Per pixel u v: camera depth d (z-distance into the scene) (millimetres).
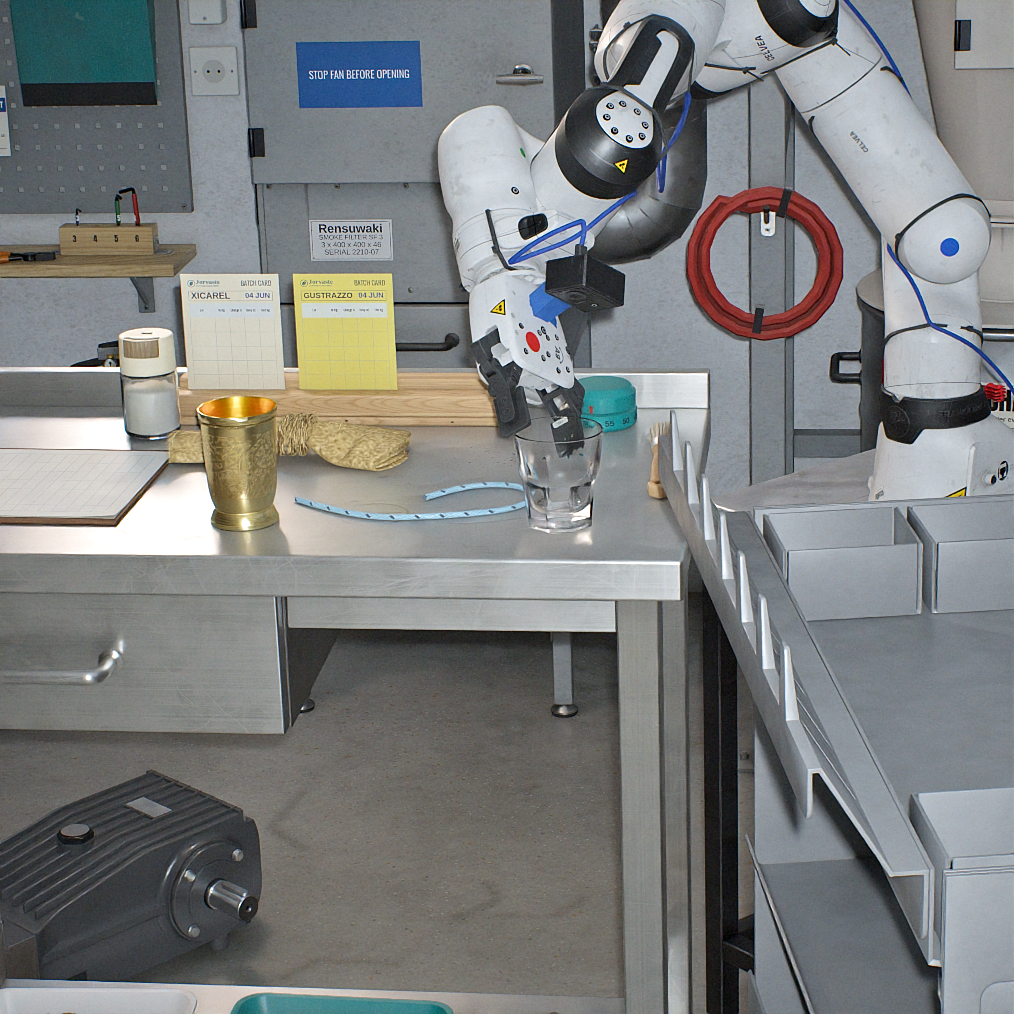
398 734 4268
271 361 2791
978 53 3802
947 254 2866
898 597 1991
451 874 3781
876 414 4152
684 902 2933
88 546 2433
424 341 4112
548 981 3472
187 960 3560
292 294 4133
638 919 2514
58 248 4750
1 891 3424
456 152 2531
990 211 4036
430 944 3581
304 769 4148
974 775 1718
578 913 3653
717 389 4725
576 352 4563
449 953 3555
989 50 3798
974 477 3026
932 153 2906
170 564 2404
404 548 2399
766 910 2184
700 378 2784
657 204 4108
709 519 1803
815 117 2918
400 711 4359
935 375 2986
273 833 3930
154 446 2729
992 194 4024
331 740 4254
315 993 3052
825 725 1661
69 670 2435
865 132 2900
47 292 4821
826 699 1701
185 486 2597
